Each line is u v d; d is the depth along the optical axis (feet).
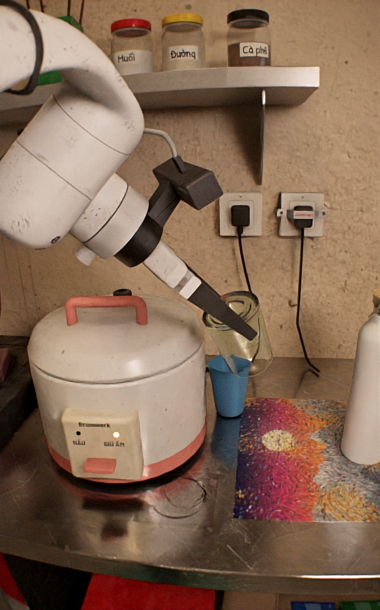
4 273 3.146
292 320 2.905
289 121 2.438
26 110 2.072
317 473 1.851
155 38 2.374
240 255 2.801
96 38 2.421
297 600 3.070
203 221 2.758
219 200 2.580
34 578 2.484
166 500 1.751
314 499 1.698
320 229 2.536
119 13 2.341
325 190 2.554
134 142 0.965
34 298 3.180
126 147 0.951
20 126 2.708
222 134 2.535
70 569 3.072
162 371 1.698
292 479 1.829
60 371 1.655
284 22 2.220
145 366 1.657
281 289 2.838
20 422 2.441
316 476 1.833
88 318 1.877
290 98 2.108
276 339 2.977
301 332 2.926
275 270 2.798
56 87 1.892
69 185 0.907
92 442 1.666
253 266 2.813
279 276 2.808
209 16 2.276
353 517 1.576
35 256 3.049
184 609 2.359
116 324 1.805
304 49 2.262
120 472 1.718
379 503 1.629
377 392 1.721
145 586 2.534
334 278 2.749
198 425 1.993
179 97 2.053
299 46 2.260
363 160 2.444
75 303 1.797
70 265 3.029
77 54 0.660
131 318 1.860
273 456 1.991
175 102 2.245
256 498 1.734
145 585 2.541
